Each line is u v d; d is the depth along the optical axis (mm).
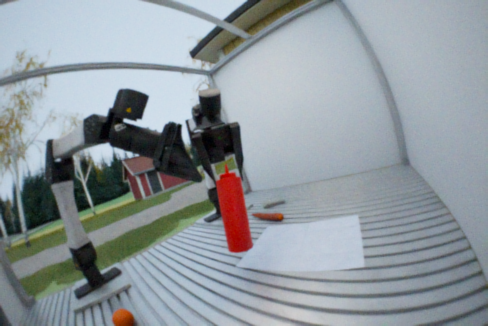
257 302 244
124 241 2843
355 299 166
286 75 814
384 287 153
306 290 234
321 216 489
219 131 368
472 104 68
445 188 196
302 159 880
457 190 141
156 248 617
